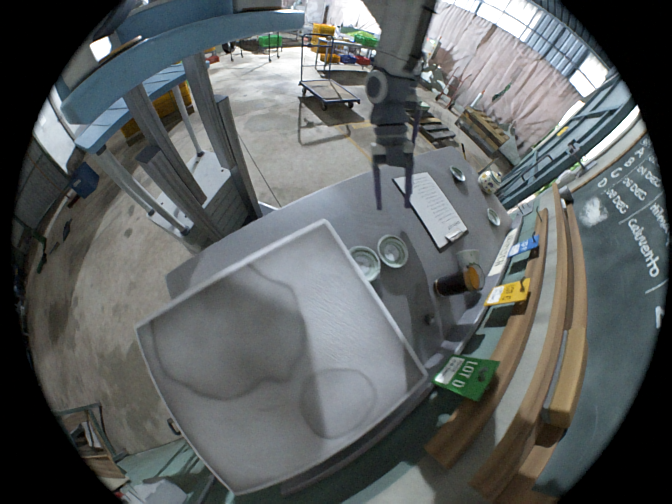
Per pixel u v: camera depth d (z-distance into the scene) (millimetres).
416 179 630
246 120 1812
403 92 225
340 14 3878
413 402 292
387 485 146
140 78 75
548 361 105
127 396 567
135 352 747
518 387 166
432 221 566
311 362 193
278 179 1553
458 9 1625
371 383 195
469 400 208
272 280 219
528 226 593
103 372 535
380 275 459
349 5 3358
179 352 156
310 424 162
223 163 599
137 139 1355
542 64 1214
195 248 729
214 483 197
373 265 453
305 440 151
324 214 490
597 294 116
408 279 472
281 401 167
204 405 140
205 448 114
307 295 222
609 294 89
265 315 202
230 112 457
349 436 162
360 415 176
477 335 372
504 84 2331
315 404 173
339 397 182
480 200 713
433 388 321
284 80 2444
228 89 2093
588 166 320
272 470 123
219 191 740
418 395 302
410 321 430
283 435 149
